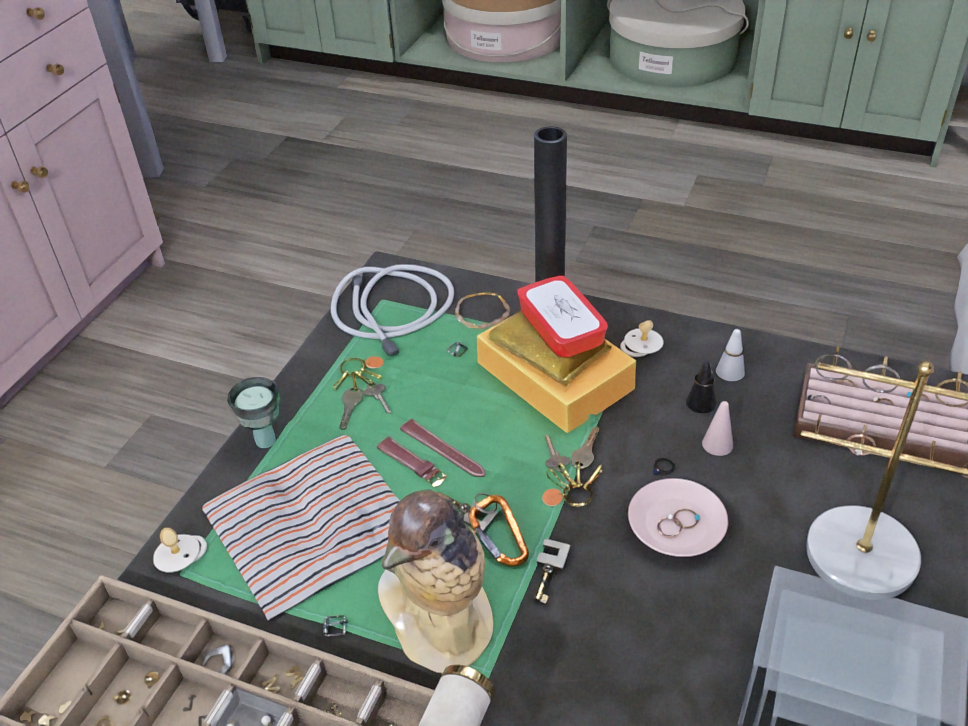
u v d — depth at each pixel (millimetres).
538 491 1012
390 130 3365
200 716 840
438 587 789
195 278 2797
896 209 2911
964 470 830
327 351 1185
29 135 2258
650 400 1104
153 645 894
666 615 902
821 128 3185
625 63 3328
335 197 3075
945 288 2637
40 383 2501
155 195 3123
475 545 804
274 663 876
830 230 2848
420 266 1290
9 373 2361
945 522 966
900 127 3008
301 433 1083
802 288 2660
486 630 886
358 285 1261
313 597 930
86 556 2098
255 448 1074
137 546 2112
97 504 2202
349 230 2941
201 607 927
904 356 2451
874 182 3019
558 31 3497
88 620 911
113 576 2057
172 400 2437
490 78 3514
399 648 888
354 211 3014
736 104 3185
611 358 1093
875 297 2621
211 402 2426
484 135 3316
